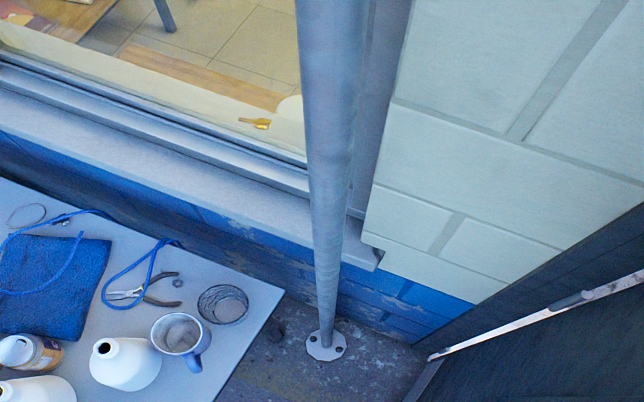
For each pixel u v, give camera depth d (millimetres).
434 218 717
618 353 526
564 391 585
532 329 876
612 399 464
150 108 969
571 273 671
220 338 1093
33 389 930
